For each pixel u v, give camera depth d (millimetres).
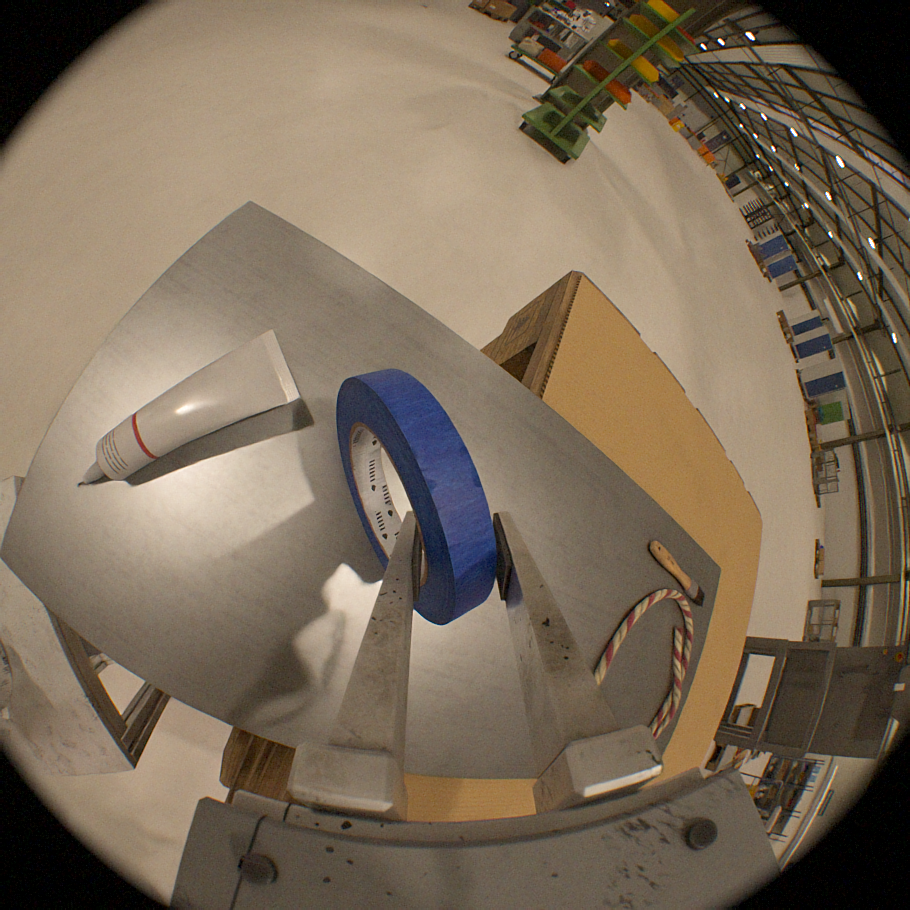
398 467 121
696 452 449
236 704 148
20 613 151
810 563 5918
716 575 428
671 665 342
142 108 737
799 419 6783
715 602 432
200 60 891
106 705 202
